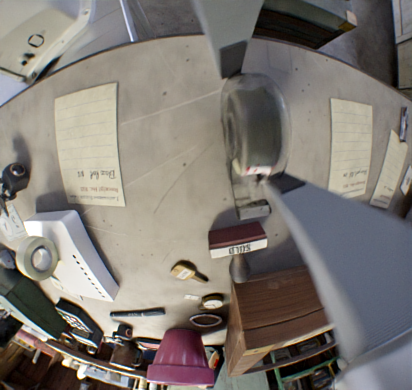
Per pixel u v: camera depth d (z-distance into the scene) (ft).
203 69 0.358
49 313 0.772
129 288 0.671
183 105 0.395
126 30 0.415
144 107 0.391
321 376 2.262
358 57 1.915
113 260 0.594
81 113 0.373
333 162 0.457
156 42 0.318
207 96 0.388
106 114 0.383
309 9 0.706
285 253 0.605
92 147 0.416
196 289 0.669
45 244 0.403
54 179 0.450
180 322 0.820
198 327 0.858
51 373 2.056
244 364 0.468
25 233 0.546
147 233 0.540
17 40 0.208
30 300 0.641
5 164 0.401
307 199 0.167
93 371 2.211
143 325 0.861
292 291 0.515
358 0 1.221
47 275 0.376
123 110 0.389
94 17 0.356
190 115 0.406
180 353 0.655
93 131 0.398
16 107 0.320
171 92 0.380
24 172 0.393
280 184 0.235
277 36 1.300
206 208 0.510
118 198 0.481
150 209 0.505
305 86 0.371
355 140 0.425
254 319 0.432
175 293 0.681
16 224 0.524
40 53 0.340
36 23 0.211
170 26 1.887
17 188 0.380
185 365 0.572
